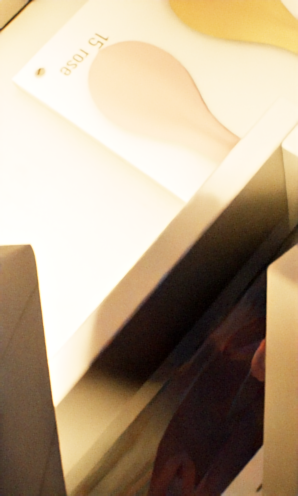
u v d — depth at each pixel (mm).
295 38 322
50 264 323
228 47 334
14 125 355
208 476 132
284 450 57
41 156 345
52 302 316
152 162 320
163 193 323
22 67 368
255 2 335
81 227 326
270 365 60
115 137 329
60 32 360
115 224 323
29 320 82
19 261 78
